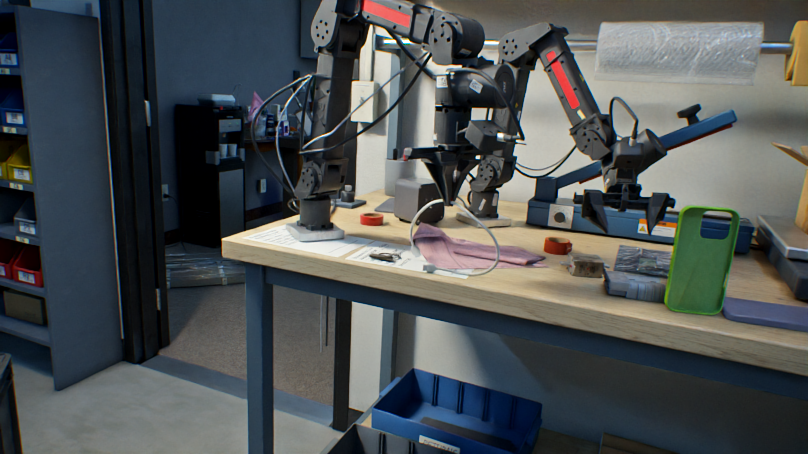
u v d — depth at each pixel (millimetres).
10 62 1951
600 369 1585
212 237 4142
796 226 1094
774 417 1424
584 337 861
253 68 4789
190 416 2064
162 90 3944
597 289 887
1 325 2272
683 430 1523
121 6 2108
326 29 964
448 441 1426
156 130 2352
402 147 1701
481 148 798
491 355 1716
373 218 1222
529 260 1015
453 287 892
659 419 1544
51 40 1963
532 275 941
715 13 1305
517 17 1489
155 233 2432
